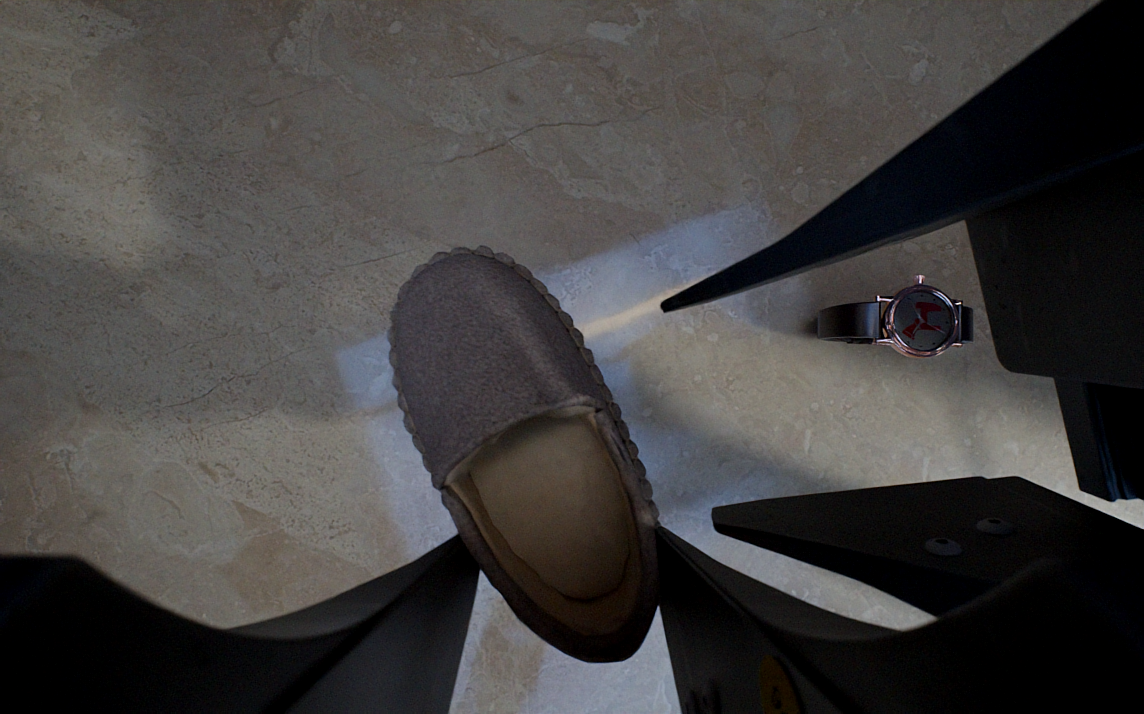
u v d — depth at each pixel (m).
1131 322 0.086
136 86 0.314
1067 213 0.094
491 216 0.310
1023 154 0.068
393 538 0.300
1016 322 0.115
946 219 0.083
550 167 0.312
